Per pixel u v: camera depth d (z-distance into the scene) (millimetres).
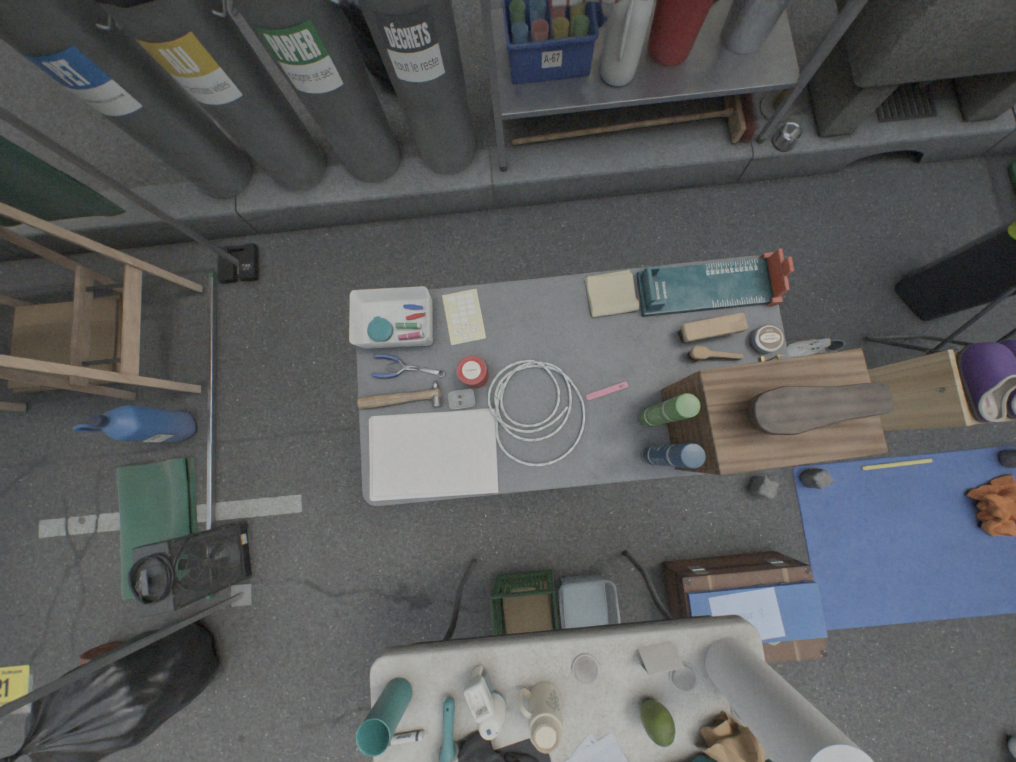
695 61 1183
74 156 955
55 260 1204
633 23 1001
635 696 616
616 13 997
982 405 758
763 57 1179
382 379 692
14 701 758
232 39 965
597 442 669
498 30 1214
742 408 507
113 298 1457
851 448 497
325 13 904
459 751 612
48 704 972
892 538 1315
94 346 1423
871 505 1330
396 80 1057
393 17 880
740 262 691
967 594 1287
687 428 583
